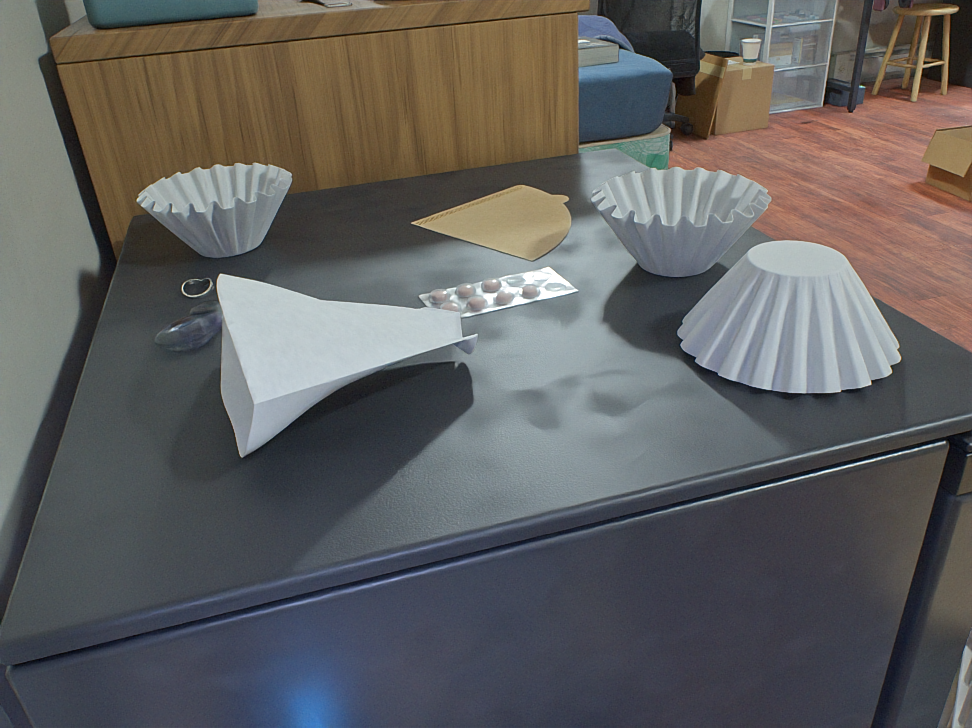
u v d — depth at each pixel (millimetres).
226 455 360
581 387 392
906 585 399
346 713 331
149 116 661
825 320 370
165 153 677
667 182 541
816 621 392
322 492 333
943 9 4085
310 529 313
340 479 340
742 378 385
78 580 296
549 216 605
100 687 289
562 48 728
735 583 361
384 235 594
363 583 304
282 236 605
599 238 562
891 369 389
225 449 364
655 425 360
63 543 315
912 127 3849
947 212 2853
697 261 485
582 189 660
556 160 738
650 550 335
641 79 2333
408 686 333
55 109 659
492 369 412
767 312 380
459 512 316
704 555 346
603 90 2314
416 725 346
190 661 295
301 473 345
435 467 343
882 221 2816
